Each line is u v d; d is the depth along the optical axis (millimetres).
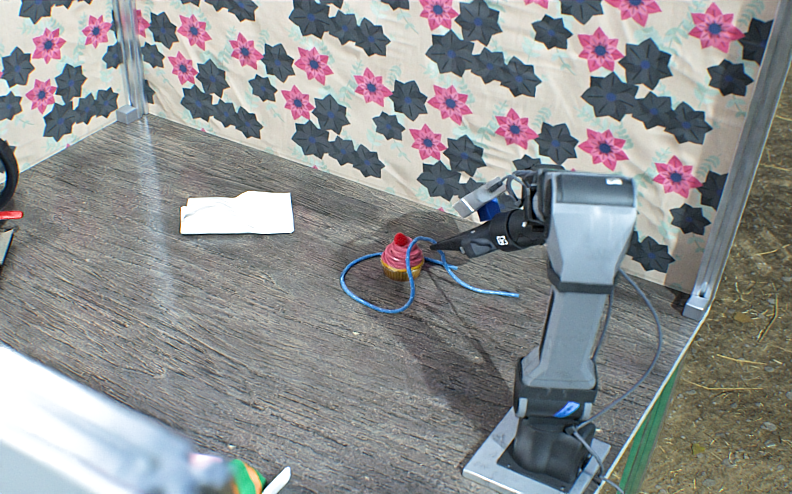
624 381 1374
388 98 1629
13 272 1523
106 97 1876
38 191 1712
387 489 1202
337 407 1314
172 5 1758
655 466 2288
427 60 1546
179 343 1405
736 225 1419
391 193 1745
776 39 1219
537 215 1227
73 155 1814
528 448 1186
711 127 1365
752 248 3027
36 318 1436
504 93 1509
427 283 1540
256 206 1671
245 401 1316
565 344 1060
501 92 1510
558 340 1056
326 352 1402
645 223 1510
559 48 1417
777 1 1221
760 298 2825
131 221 1647
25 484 371
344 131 1719
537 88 1474
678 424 2403
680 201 1457
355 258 1586
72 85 1787
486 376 1373
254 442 1257
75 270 1533
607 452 1252
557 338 1053
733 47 1284
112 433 363
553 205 970
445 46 1515
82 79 1803
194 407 1303
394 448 1258
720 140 1369
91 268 1539
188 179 1760
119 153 1826
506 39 1453
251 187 1746
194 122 1903
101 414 368
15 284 1498
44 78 1722
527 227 1329
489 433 1285
